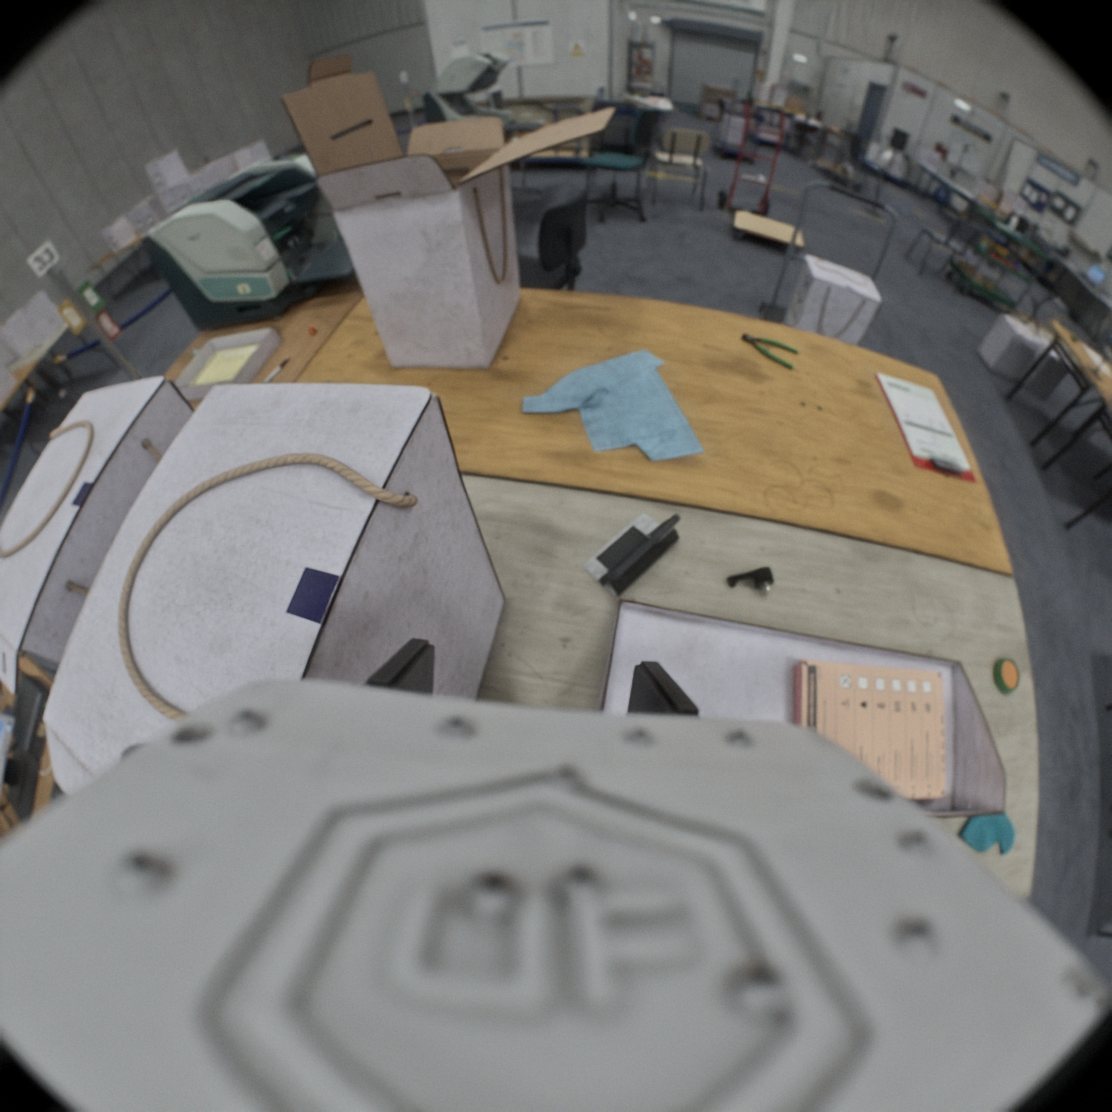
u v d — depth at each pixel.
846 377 0.876
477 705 0.058
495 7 2.250
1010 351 1.863
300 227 1.194
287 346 1.106
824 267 1.429
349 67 0.440
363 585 0.251
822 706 0.526
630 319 0.979
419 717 0.052
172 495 0.267
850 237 3.010
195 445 0.290
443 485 0.347
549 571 0.683
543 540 0.708
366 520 0.242
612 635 0.600
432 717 0.052
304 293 1.193
